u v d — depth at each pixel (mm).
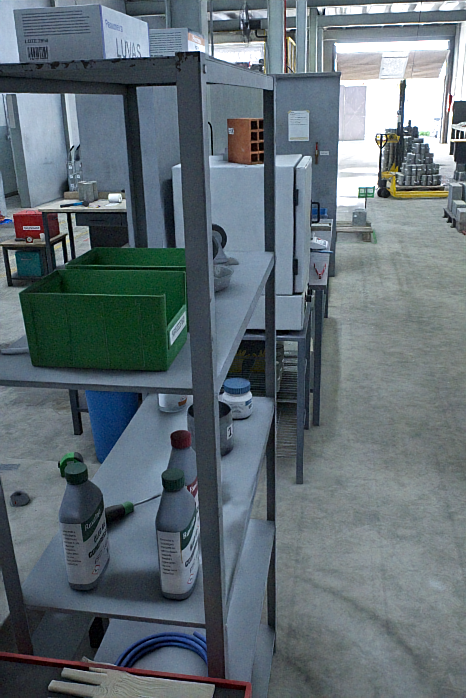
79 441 3745
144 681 1027
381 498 3135
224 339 1131
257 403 1903
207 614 1089
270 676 2177
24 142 12127
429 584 2570
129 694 1004
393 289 6541
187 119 802
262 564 1902
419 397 4178
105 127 6866
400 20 20797
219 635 1102
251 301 1341
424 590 2539
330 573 2647
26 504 1925
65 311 986
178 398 1845
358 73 27020
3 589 1585
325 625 2384
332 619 2411
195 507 1165
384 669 2190
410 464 3418
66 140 13922
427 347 5006
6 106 14801
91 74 1118
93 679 1032
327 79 6346
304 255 2876
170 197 3007
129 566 1244
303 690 2121
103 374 998
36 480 2048
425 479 3280
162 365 997
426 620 2392
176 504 1106
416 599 2495
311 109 6470
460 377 4457
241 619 1700
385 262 7620
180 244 2927
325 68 26366
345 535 2876
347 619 2409
